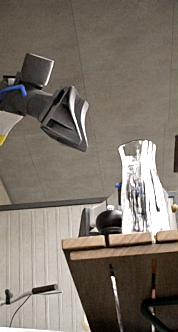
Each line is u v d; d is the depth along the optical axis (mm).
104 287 1225
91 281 1189
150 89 3963
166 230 1033
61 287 3865
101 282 1197
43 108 1337
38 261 3946
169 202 4039
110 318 1429
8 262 3955
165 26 3446
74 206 4084
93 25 3411
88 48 3580
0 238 4031
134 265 1123
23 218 4077
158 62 3725
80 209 4072
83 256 1035
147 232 1034
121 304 1335
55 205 4084
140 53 3642
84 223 1892
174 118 4276
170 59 3705
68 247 1034
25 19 3342
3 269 3942
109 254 1033
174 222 3984
